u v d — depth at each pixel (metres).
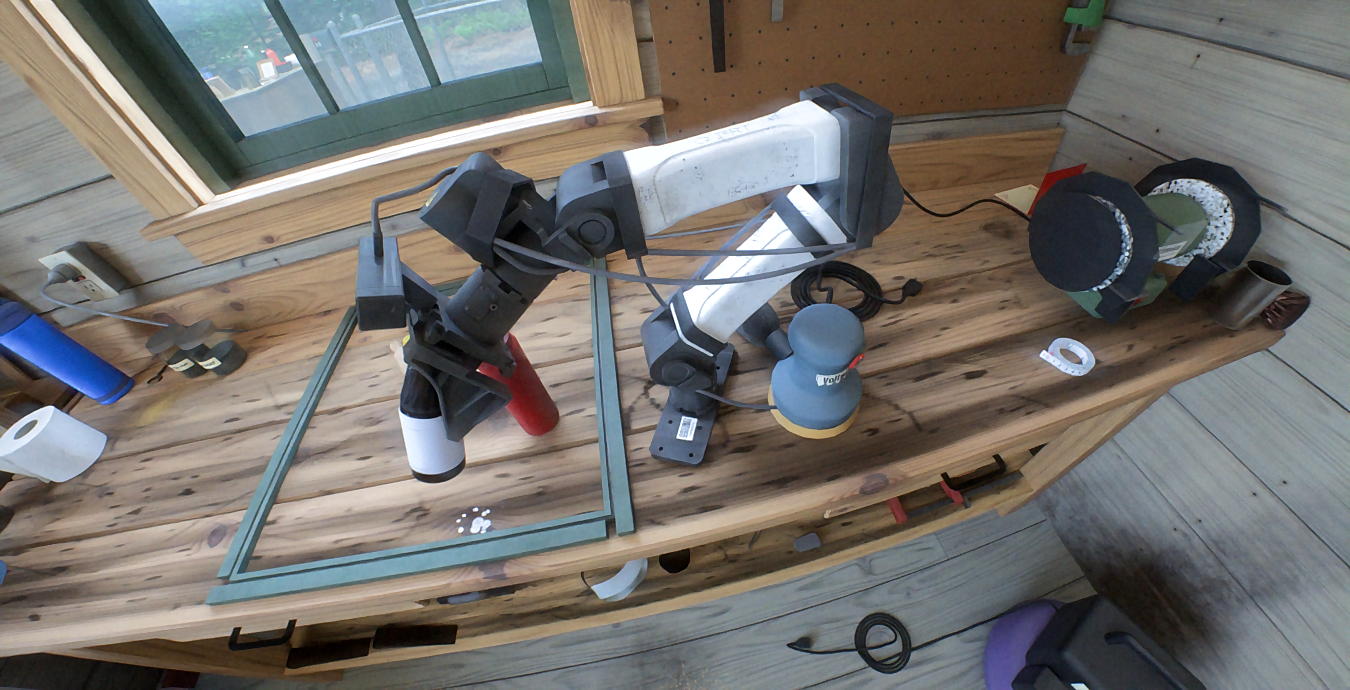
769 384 0.586
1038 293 0.670
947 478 0.563
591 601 0.977
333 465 0.534
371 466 0.531
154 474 0.531
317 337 0.735
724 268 0.440
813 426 0.509
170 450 0.563
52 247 0.573
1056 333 0.603
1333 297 0.502
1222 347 0.551
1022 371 0.561
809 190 0.416
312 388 0.626
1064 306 0.643
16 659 0.695
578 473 0.511
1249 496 0.652
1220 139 0.608
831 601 1.117
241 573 0.423
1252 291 0.529
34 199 0.518
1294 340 0.560
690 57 0.651
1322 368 0.528
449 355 0.317
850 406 0.501
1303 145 0.502
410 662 1.047
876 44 0.691
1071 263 0.570
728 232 0.855
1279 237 0.557
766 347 0.587
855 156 0.326
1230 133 0.591
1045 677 0.717
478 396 0.348
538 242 0.337
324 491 0.504
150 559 0.437
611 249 0.343
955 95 0.789
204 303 0.700
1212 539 0.724
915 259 0.755
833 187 0.379
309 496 0.504
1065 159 0.923
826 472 0.488
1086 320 0.616
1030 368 0.563
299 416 0.585
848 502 0.487
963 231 0.809
